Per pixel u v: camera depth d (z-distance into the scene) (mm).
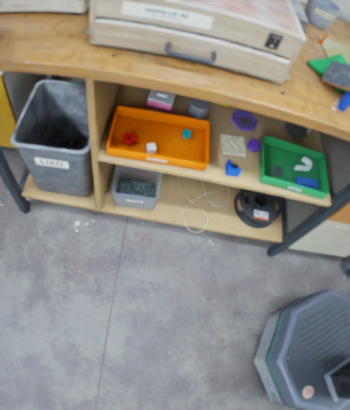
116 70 558
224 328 1259
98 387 1068
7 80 1029
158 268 1328
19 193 1181
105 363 1117
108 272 1282
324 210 1014
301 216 1246
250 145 999
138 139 947
